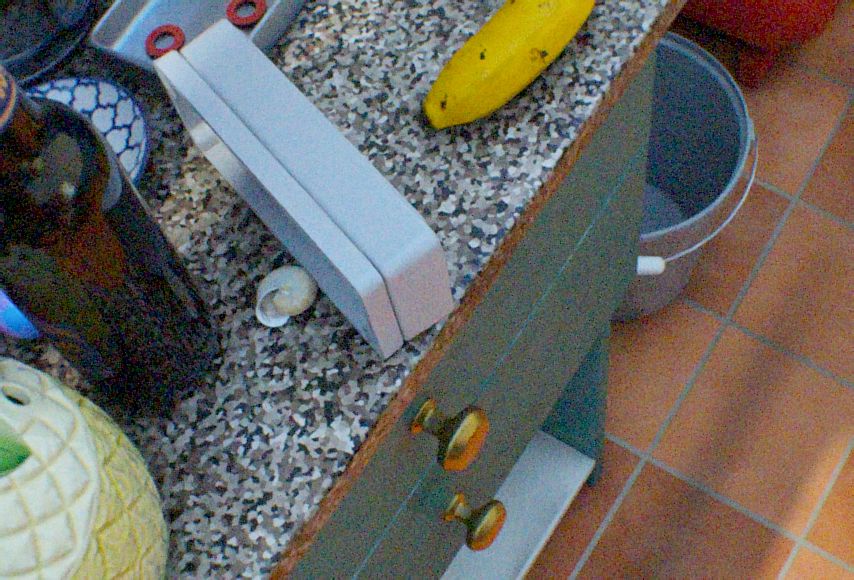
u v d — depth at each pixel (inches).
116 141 20.83
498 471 29.65
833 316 53.61
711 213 45.36
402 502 23.47
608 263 29.36
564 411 45.02
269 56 21.62
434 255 16.76
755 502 50.04
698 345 53.79
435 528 26.82
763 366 52.91
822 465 50.41
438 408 22.56
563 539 50.36
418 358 18.46
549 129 20.12
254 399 18.42
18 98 12.85
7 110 12.63
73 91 21.22
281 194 17.13
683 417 52.27
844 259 54.89
